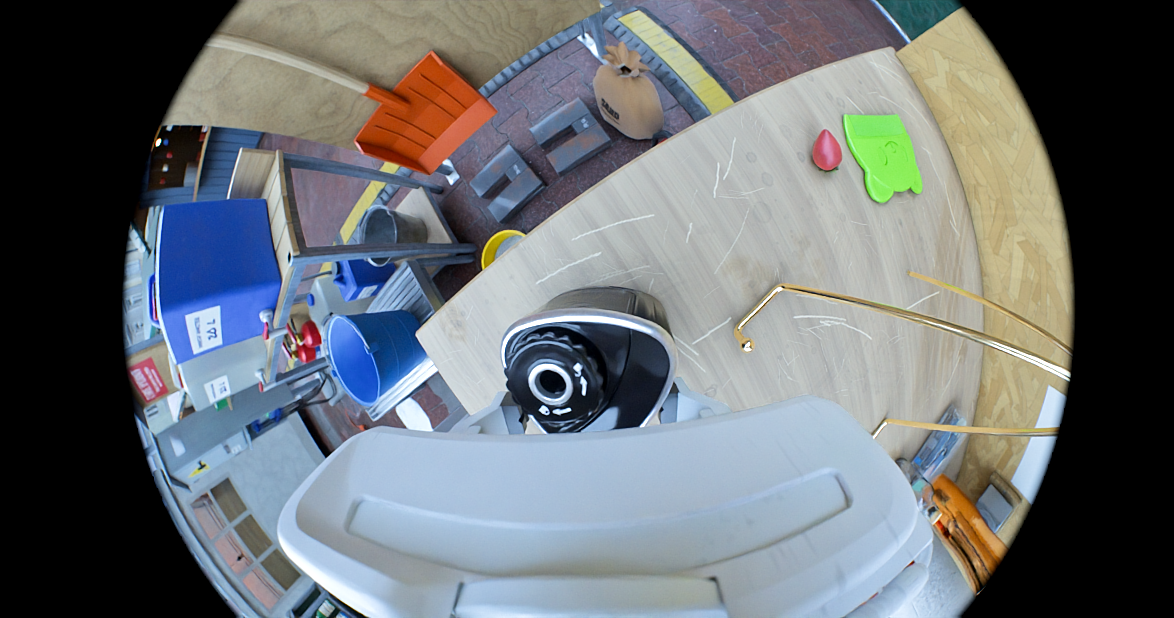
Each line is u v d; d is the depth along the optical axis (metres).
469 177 1.059
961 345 0.130
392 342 0.630
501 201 1.001
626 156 0.956
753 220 0.157
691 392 0.120
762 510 0.050
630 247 0.173
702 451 0.073
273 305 0.372
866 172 0.128
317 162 0.456
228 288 0.215
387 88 0.453
